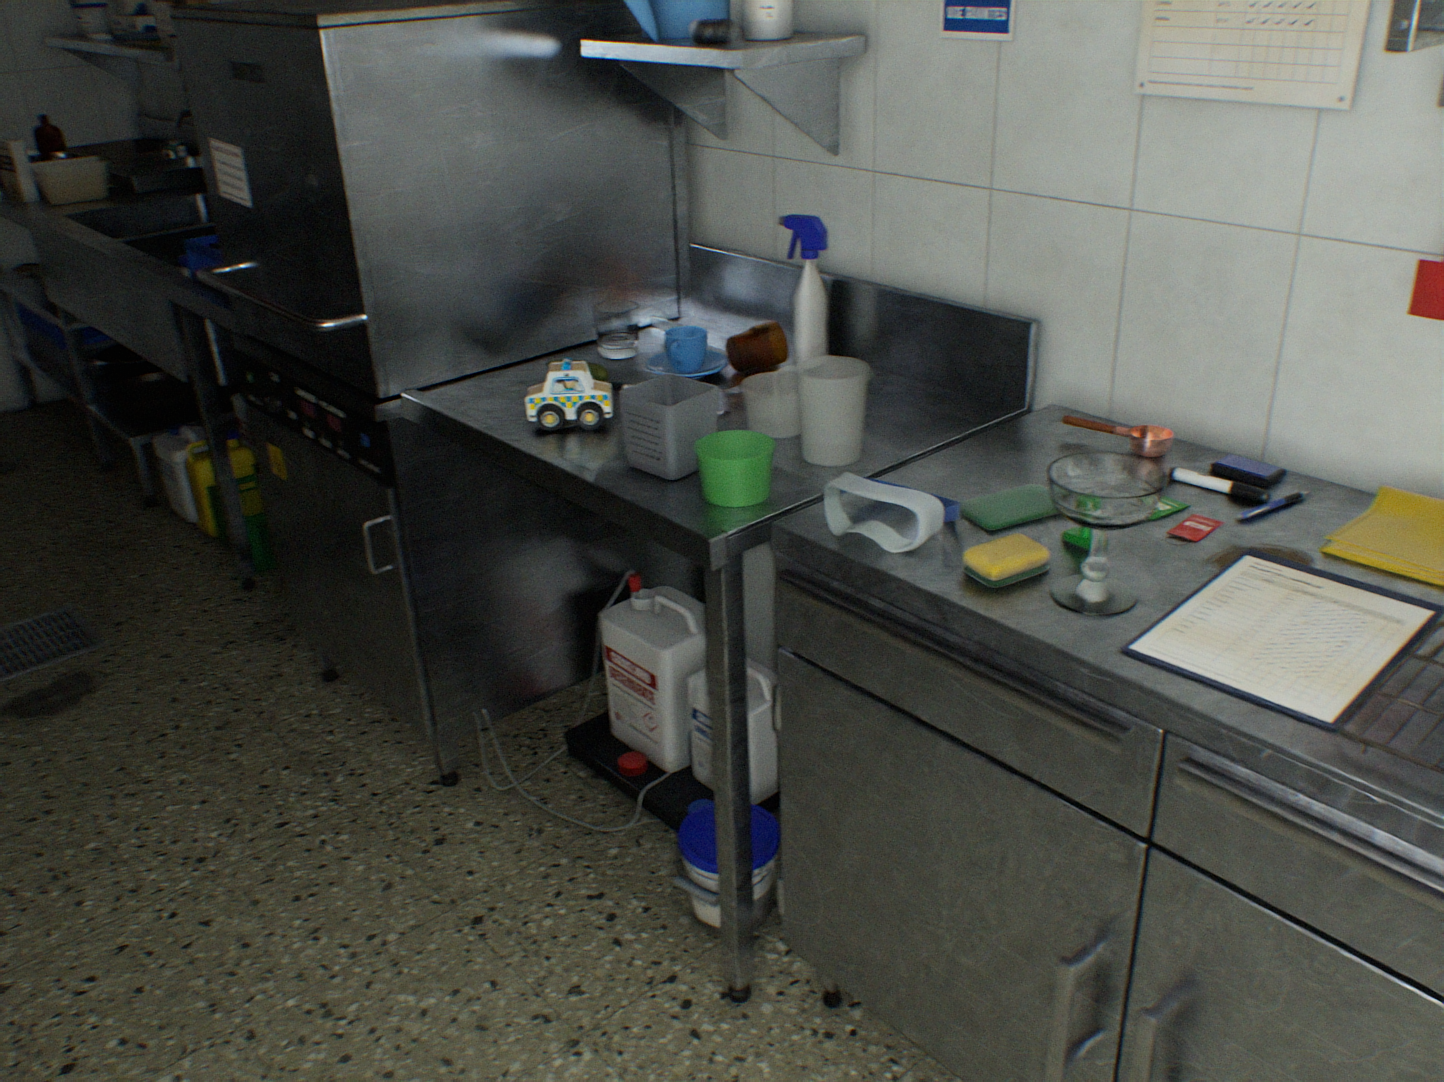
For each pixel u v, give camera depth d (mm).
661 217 2496
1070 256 1925
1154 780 1320
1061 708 1351
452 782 2615
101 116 4758
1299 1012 1271
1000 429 1933
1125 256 1855
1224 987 1335
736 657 1782
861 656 1616
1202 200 1738
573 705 2873
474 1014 2065
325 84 1988
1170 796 1309
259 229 2378
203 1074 1975
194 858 2441
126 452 4406
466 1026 2043
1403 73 1500
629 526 1792
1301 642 1340
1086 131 1838
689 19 2125
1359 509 1636
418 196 2139
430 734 2514
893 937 1756
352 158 2042
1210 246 1750
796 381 1853
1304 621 1379
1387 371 1622
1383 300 1598
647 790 2574
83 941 2249
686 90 2310
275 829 2512
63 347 4384
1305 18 1554
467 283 2253
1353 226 1597
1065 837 1442
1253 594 1436
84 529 3837
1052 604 1442
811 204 2303
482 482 2405
